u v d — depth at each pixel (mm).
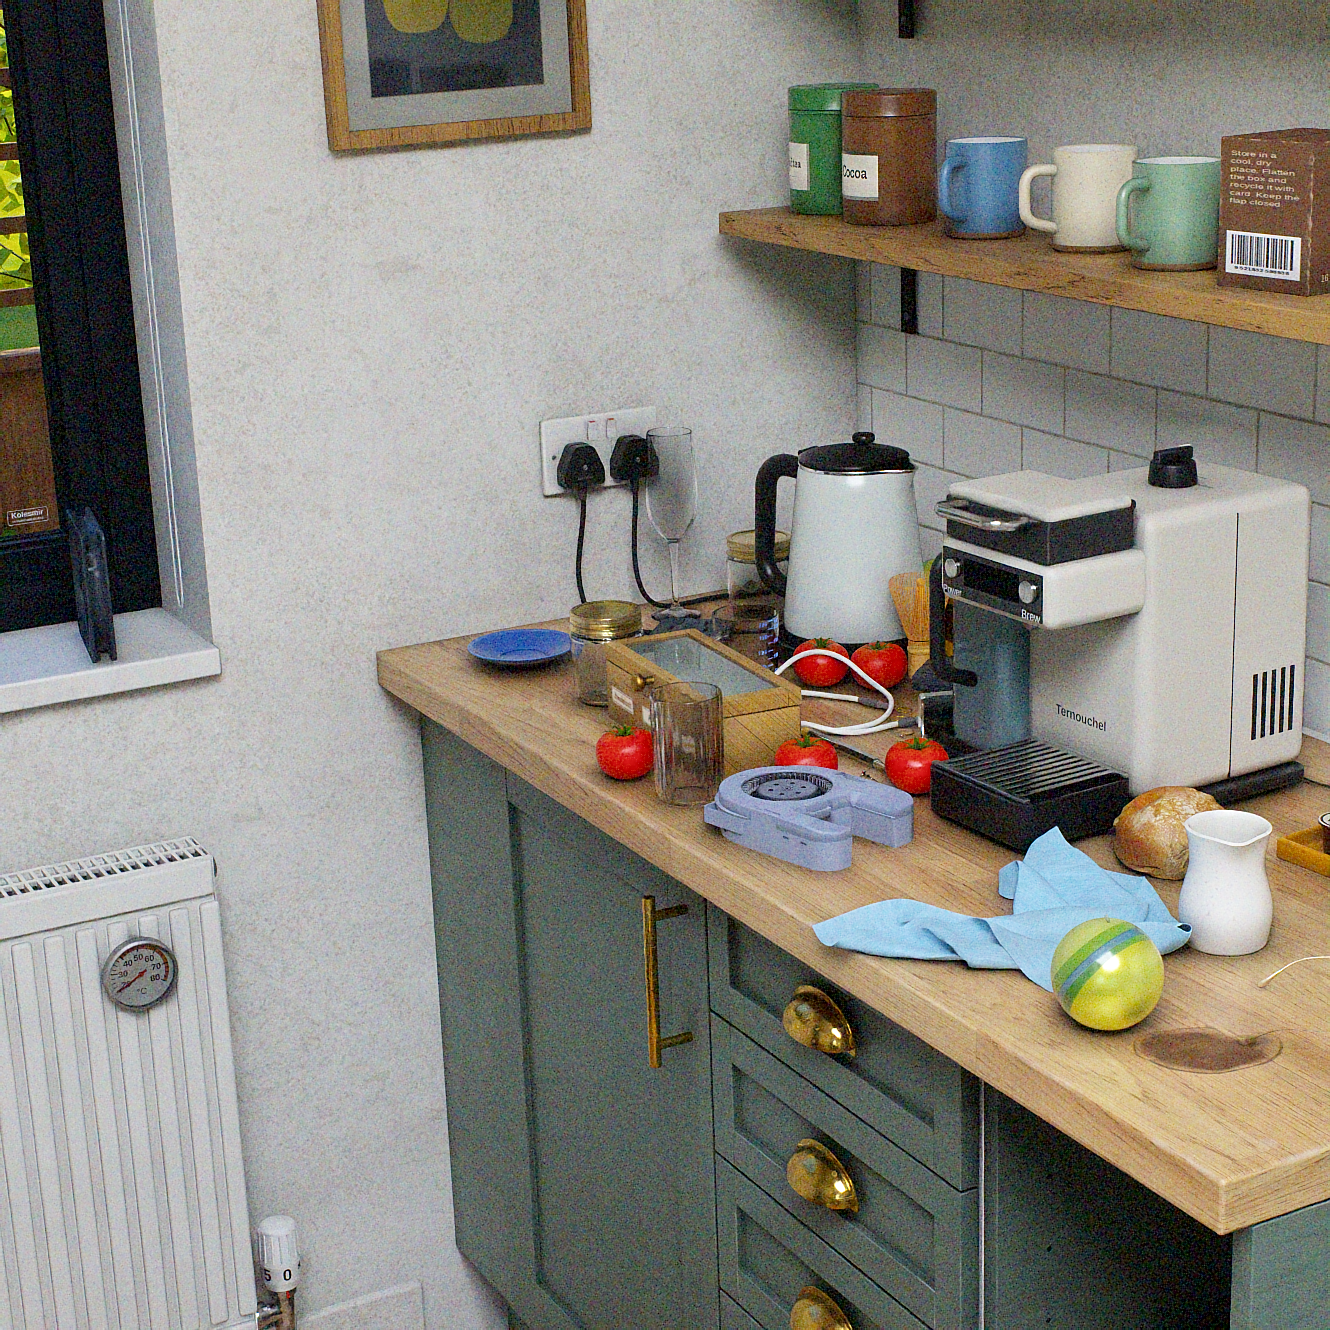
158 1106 2632
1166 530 2043
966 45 2660
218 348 2569
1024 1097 1719
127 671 2580
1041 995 1807
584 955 2493
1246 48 2277
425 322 2673
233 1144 2683
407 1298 2945
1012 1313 1934
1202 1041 1724
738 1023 2194
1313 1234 1589
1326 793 2190
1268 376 2313
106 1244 2647
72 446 2711
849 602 2569
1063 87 2525
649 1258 2477
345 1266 2911
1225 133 2322
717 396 2869
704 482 2889
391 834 2803
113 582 2763
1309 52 2207
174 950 2596
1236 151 2055
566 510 2810
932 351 2800
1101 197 2296
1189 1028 1744
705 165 2790
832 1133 2073
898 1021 1855
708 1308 2353
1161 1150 1587
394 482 2700
